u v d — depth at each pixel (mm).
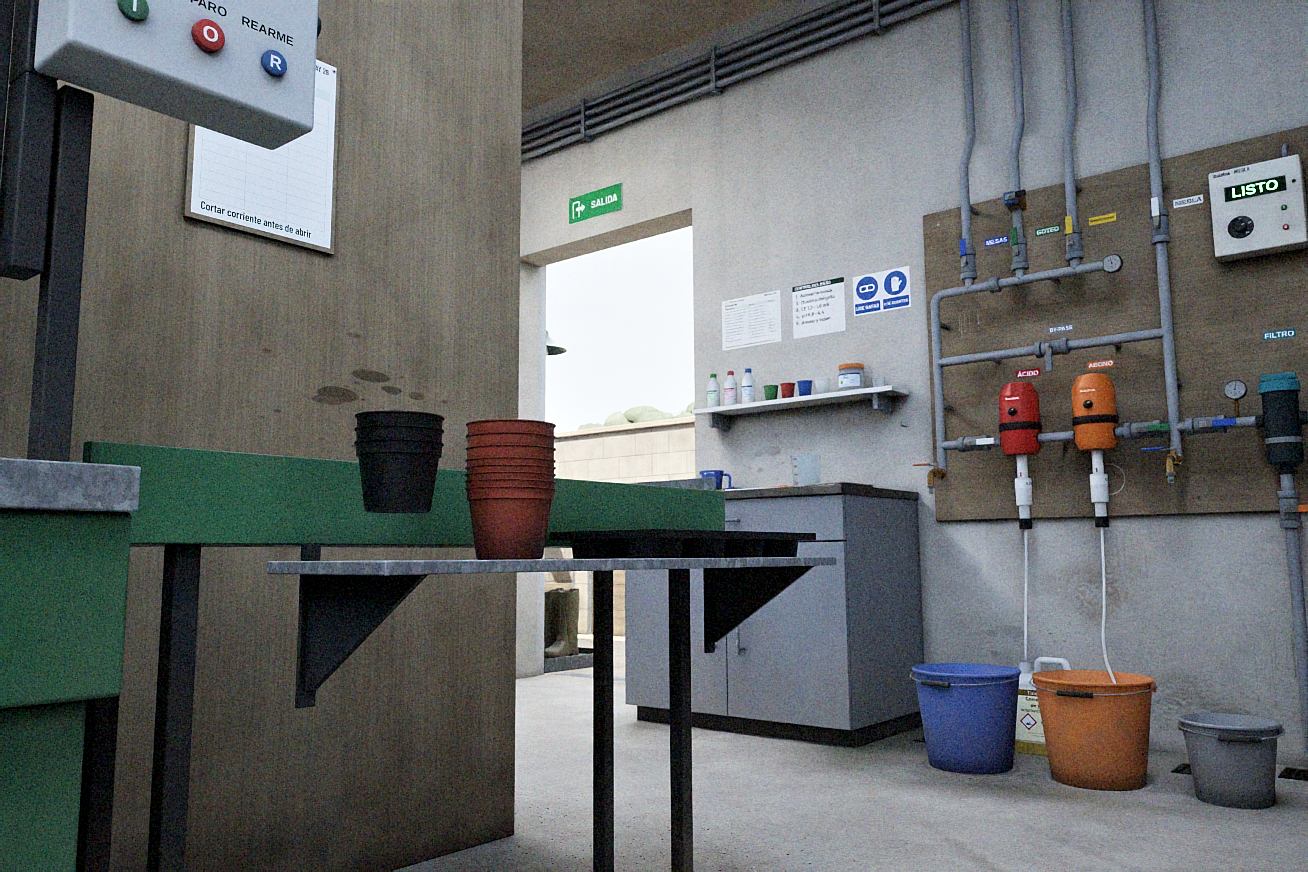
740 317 4283
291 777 1816
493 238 2323
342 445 1960
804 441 4025
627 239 4967
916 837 2175
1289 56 3053
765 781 2724
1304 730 2752
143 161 1704
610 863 1882
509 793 2215
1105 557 3255
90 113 1024
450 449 2169
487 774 2171
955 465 3589
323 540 1232
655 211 4658
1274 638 2936
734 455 4239
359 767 1927
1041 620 3366
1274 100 3068
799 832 2220
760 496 3433
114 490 858
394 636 2015
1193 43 3232
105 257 1642
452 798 2092
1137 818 2318
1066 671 2883
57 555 828
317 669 1176
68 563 834
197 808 1680
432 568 1064
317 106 1972
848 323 3947
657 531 1384
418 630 2062
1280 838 2149
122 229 1667
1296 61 3040
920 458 3699
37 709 824
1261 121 3085
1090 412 3144
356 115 2054
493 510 1262
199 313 1758
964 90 3673
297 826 1817
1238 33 3150
